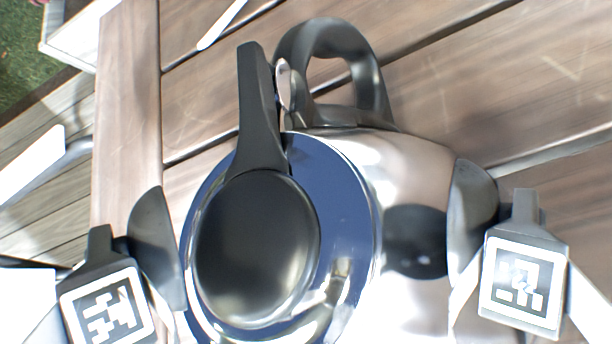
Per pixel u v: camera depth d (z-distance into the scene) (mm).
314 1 360
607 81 237
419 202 163
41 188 1953
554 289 110
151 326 124
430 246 158
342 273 144
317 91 340
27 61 2296
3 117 2337
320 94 344
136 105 447
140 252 138
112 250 132
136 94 452
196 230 178
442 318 159
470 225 134
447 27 296
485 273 121
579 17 253
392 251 148
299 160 163
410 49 311
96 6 1230
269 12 383
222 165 186
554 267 110
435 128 280
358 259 144
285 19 371
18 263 965
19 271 946
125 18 500
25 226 1950
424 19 304
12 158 2163
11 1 2692
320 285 144
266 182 159
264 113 169
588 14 251
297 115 184
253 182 162
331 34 215
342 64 330
